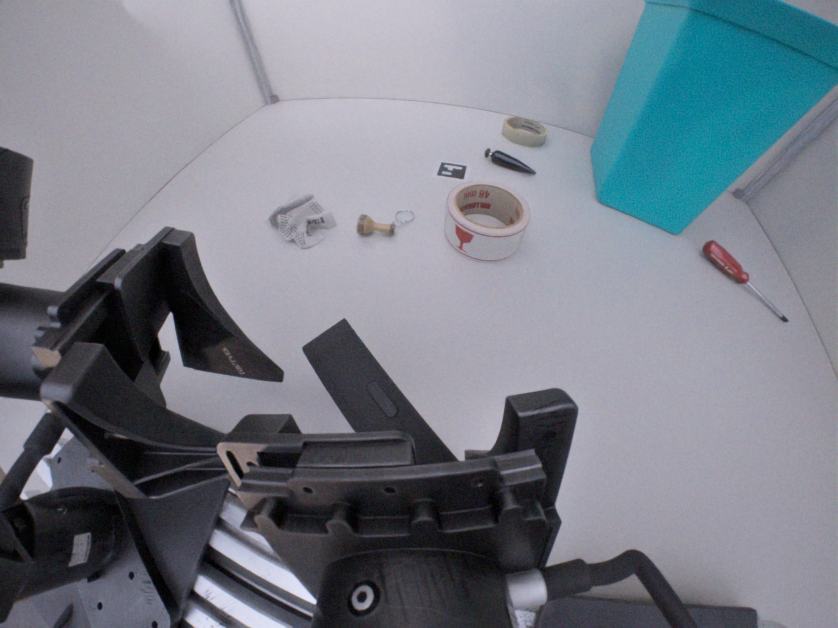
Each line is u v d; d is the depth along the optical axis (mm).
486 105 522
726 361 246
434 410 237
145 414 76
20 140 196
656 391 235
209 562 153
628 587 152
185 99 404
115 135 311
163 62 331
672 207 313
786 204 329
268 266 315
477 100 518
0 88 158
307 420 231
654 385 238
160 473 92
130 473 82
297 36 454
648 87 219
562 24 334
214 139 512
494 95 496
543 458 77
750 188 400
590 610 120
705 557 154
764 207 377
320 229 342
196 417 227
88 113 260
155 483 100
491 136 465
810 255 283
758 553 146
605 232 343
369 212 354
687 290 297
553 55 385
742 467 187
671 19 170
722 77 166
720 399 224
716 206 403
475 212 349
